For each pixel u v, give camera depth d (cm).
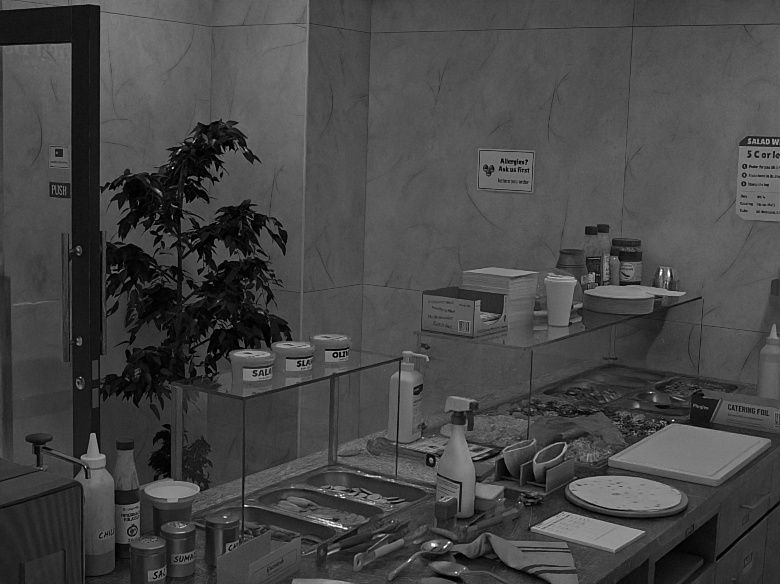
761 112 400.8
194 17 474.0
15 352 398.5
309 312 475.2
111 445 460.3
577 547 238.8
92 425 376.6
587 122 438.3
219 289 406.1
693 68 413.0
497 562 228.9
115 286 428.1
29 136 411.1
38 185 382.7
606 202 437.1
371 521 244.9
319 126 467.7
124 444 221.4
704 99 411.8
